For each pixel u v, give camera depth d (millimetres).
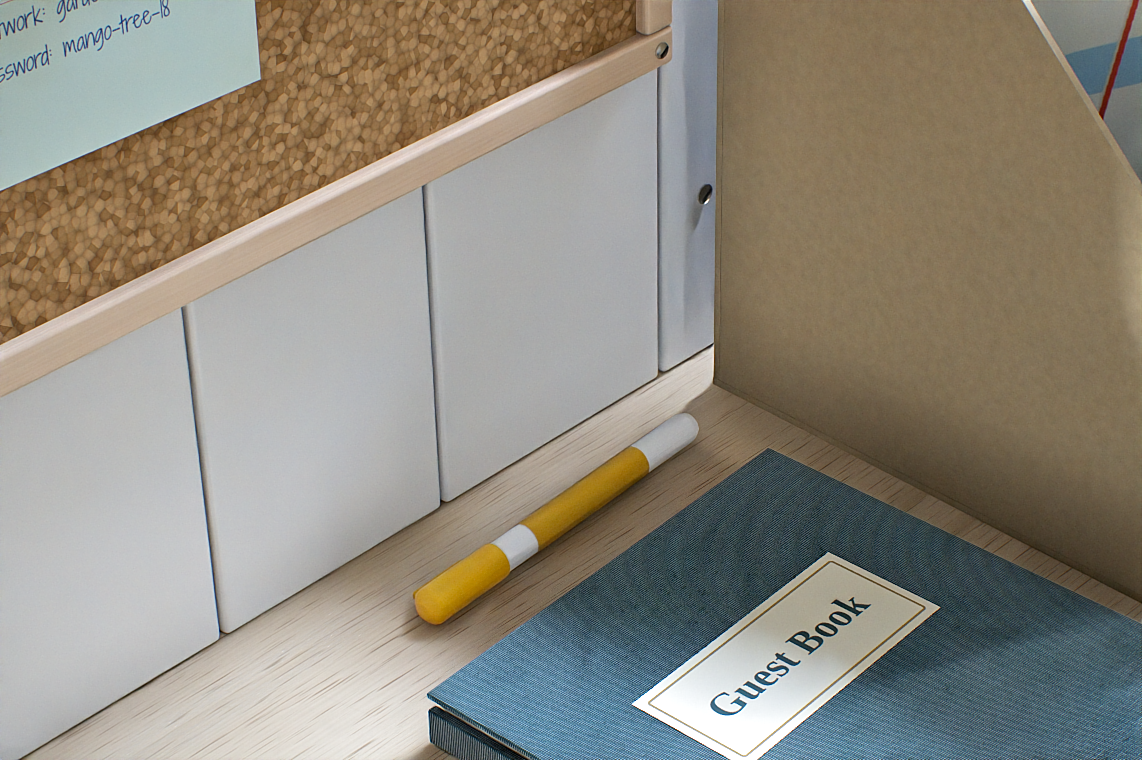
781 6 911
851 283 943
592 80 906
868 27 886
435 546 940
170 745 857
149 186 787
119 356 815
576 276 963
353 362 894
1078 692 839
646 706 837
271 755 853
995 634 863
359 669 887
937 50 869
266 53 800
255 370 861
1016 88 852
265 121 810
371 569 930
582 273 964
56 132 752
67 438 813
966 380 922
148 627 871
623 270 981
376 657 891
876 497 959
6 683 834
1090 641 859
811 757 816
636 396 1014
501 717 834
